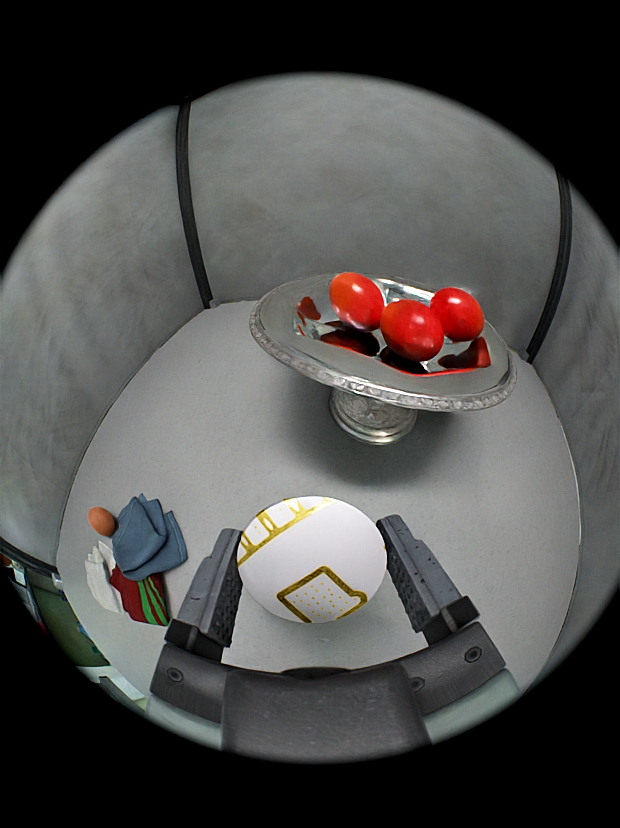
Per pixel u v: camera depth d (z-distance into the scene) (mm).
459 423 248
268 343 117
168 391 322
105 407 305
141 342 376
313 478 218
